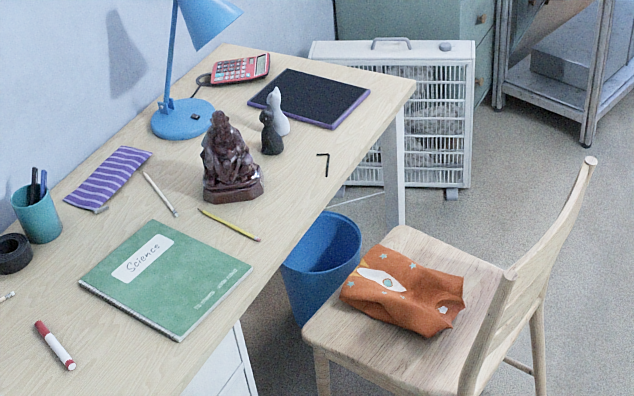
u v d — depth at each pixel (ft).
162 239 4.933
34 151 5.339
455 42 7.913
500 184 8.878
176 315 4.420
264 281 4.683
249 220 5.051
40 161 5.413
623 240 8.004
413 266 5.597
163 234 4.970
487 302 5.568
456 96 8.706
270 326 7.553
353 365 5.441
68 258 4.925
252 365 7.205
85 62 5.564
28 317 4.554
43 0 5.062
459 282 5.535
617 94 9.282
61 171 5.626
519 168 9.070
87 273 4.753
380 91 6.098
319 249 7.566
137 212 5.218
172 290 4.576
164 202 5.274
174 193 5.340
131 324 4.442
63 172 5.647
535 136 9.521
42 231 4.984
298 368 7.131
